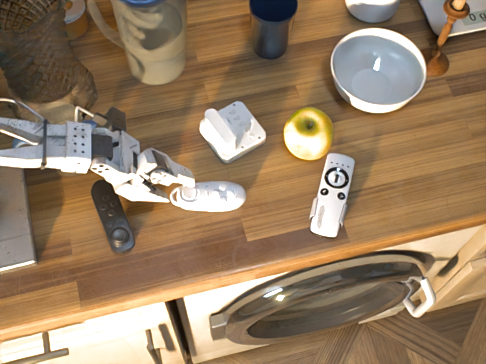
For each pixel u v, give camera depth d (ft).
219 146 3.240
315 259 3.086
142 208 3.146
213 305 4.103
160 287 2.976
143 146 3.297
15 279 2.972
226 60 3.548
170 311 3.767
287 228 3.124
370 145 3.341
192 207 3.099
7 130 2.455
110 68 3.501
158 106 3.404
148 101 3.416
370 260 3.921
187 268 3.020
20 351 3.427
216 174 3.240
